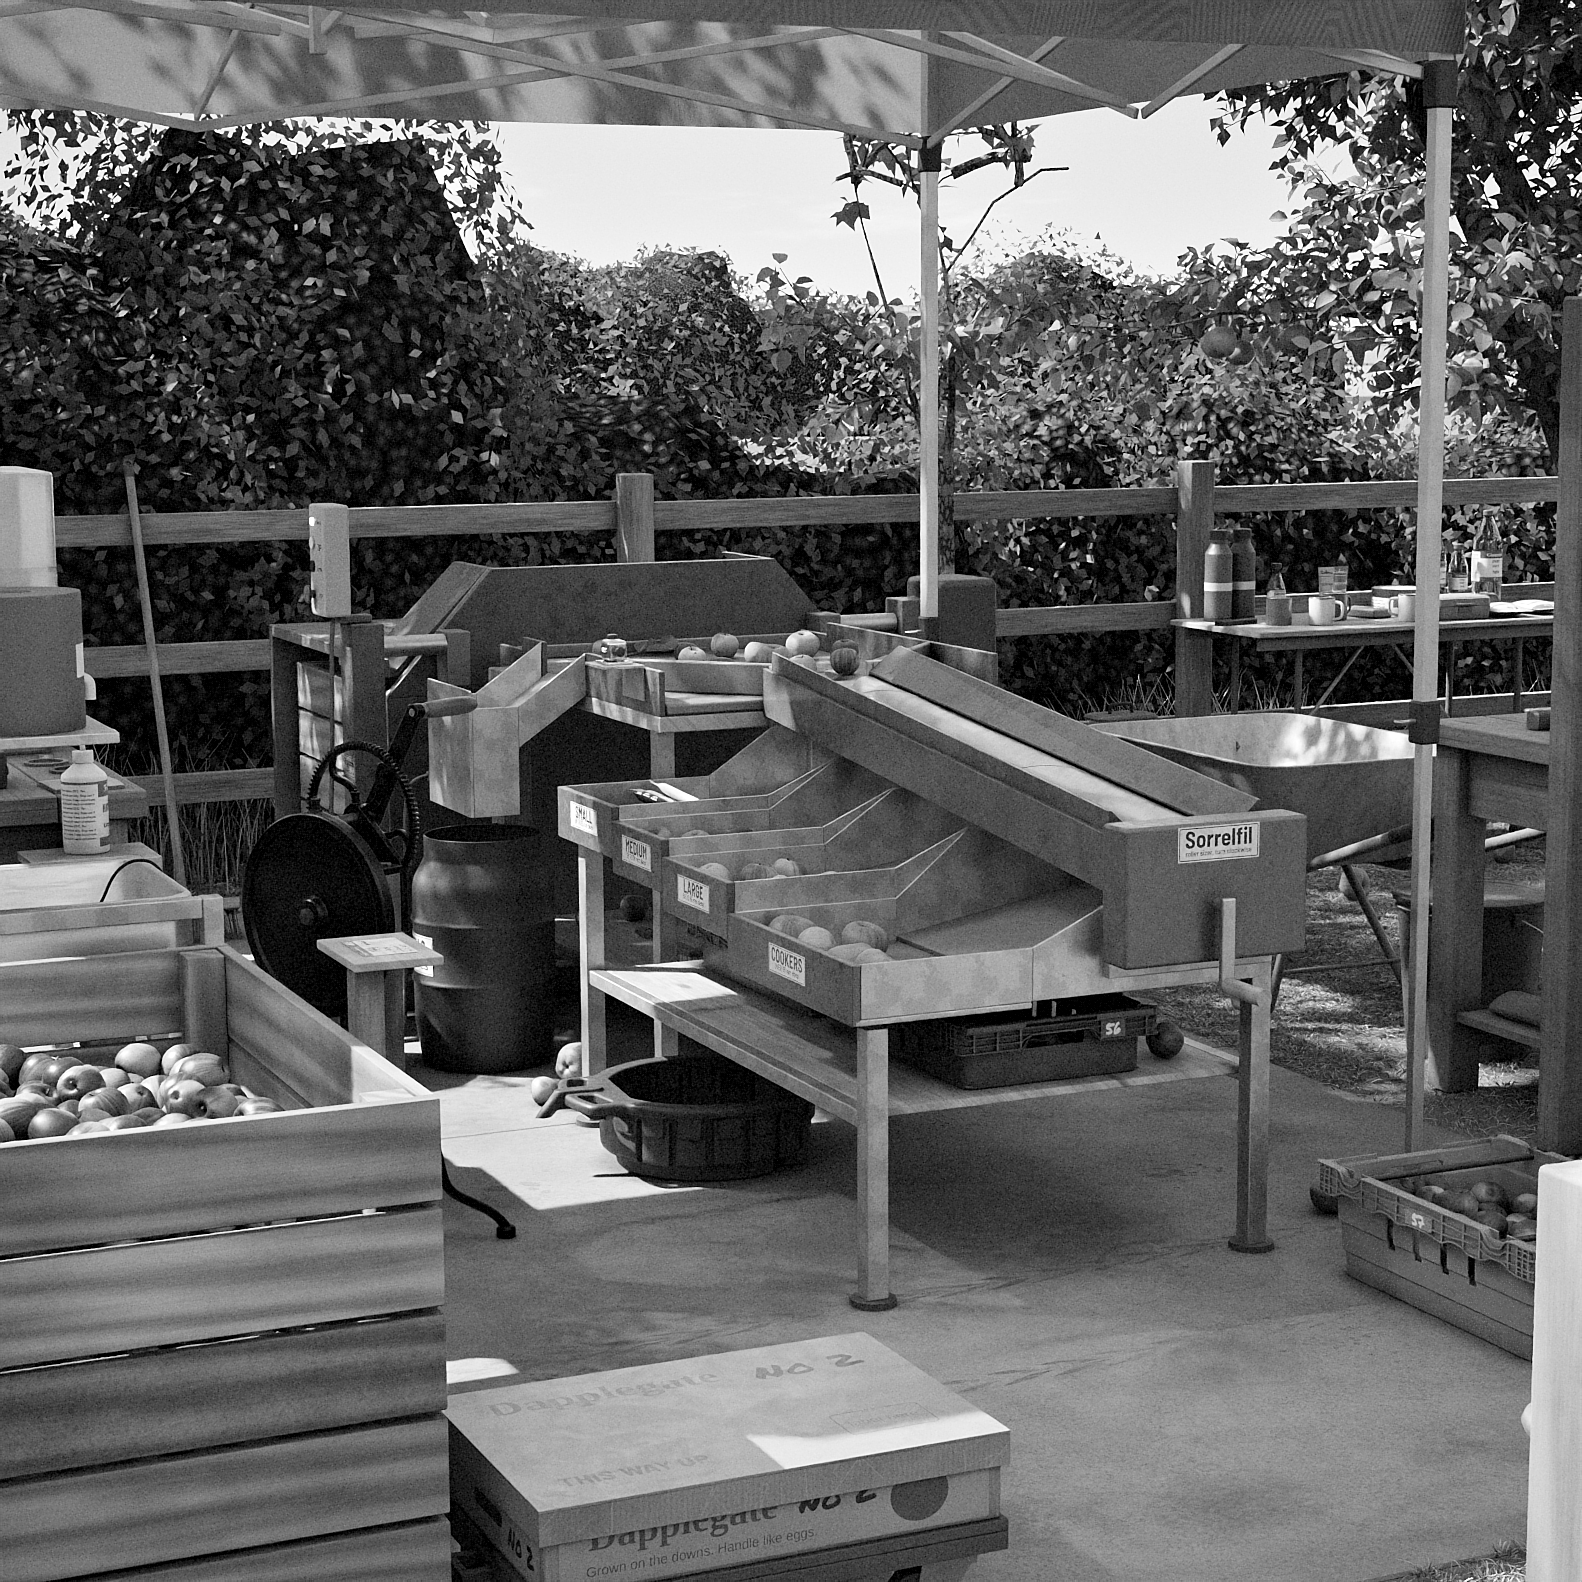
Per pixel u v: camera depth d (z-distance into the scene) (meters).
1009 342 9.097
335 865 4.994
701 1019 5.680
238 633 9.190
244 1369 3.338
